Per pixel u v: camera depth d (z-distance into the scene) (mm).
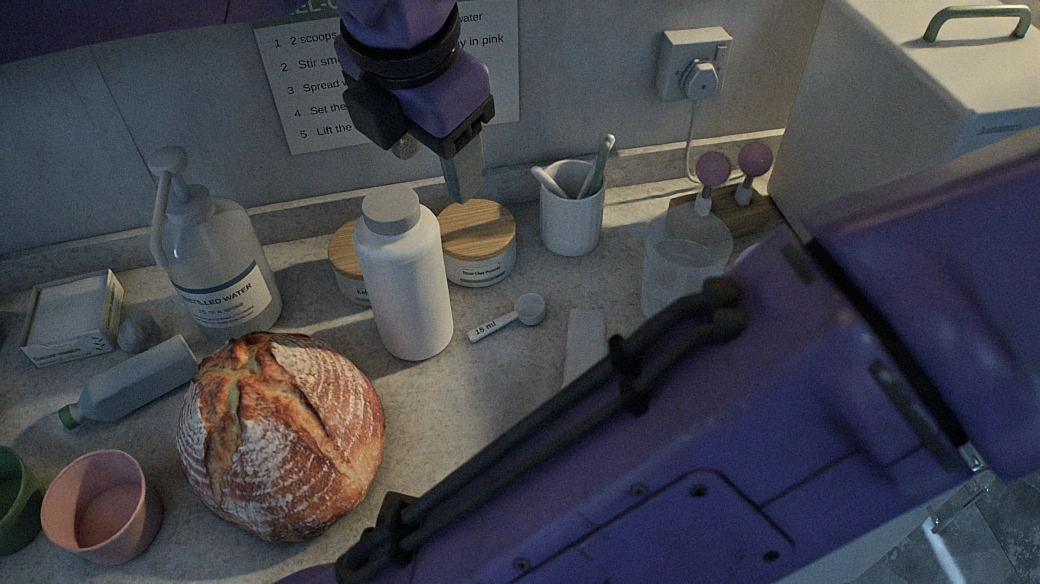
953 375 126
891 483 147
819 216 150
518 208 972
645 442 153
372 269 674
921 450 133
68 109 706
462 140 437
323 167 865
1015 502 1613
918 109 649
